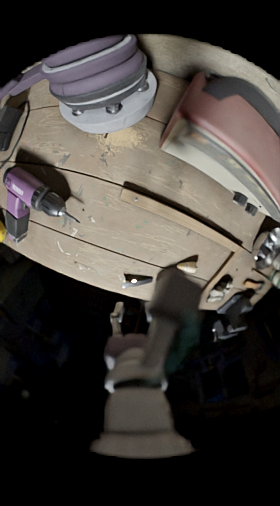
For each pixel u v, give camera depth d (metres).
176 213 0.226
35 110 0.087
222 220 0.247
